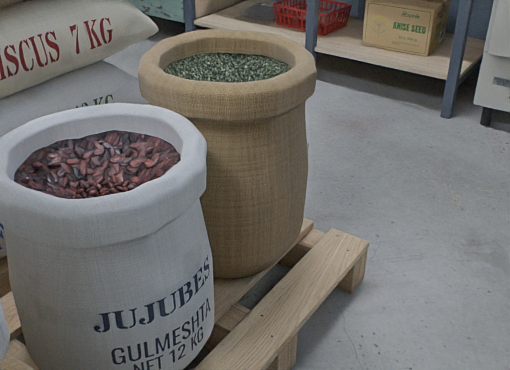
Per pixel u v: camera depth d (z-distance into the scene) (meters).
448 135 2.349
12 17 1.321
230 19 3.039
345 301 1.555
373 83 2.789
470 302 1.555
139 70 1.255
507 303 1.552
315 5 2.592
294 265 1.648
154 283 1.001
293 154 1.321
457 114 2.511
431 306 1.541
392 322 1.492
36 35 1.356
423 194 1.989
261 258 1.381
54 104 1.462
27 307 1.031
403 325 1.484
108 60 3.020
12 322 1.322
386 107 2.566
